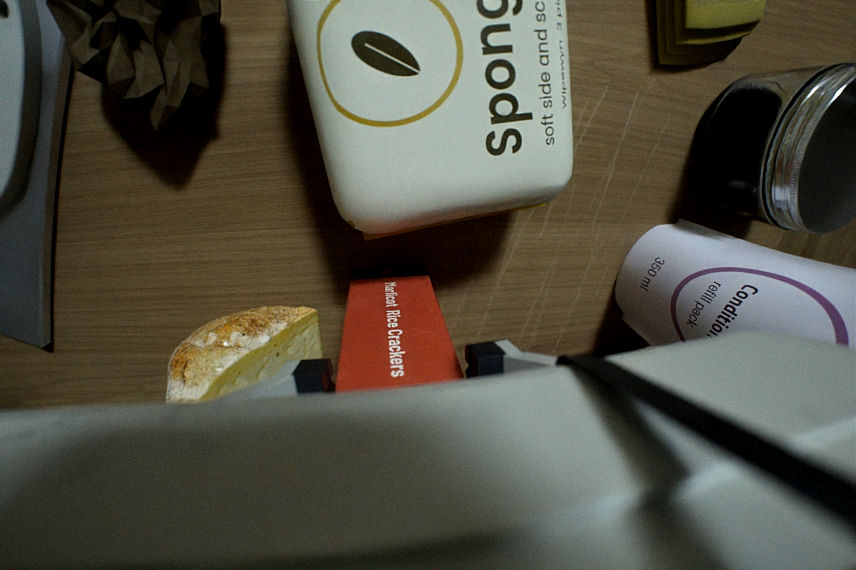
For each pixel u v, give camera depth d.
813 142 0.137
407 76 0.108
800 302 0.131
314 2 0.095
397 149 0.119
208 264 0.187
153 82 0.117
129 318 0.192
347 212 0.131
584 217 0.216
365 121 0.113
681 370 0.057
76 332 0.189
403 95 0.111
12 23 0.109
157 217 0.170
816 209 0.156
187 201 0.170
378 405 0.055
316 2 0.095
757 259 0.162
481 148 0.123
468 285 0.223
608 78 0.179
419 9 0.100
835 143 0.140
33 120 0.129
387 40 0.102
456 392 0.058
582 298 0.244
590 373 0.060
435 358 0.125
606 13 0.163
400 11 0.099
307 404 0.056
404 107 0.113
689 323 0.176
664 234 0.215
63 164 0.148
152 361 0.208
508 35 0.107
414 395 0.058
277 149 0.168
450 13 0.101
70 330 0.188
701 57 0.176
